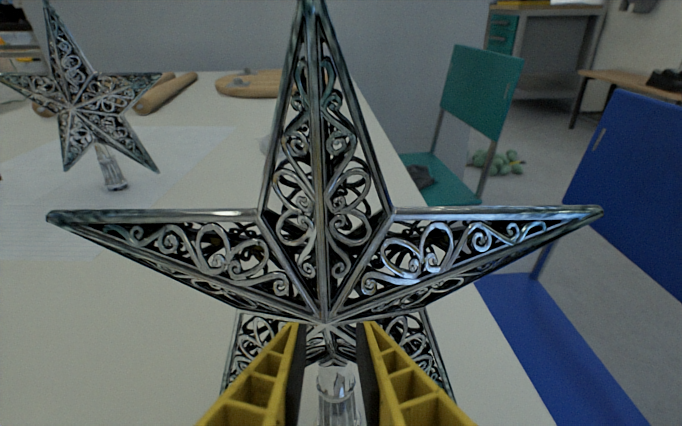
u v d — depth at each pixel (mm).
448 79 1182
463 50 1093
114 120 413
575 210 128
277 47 1335
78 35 1243
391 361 78
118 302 287
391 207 127
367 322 97
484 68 980
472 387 221
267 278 128
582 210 128
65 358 242
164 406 212
